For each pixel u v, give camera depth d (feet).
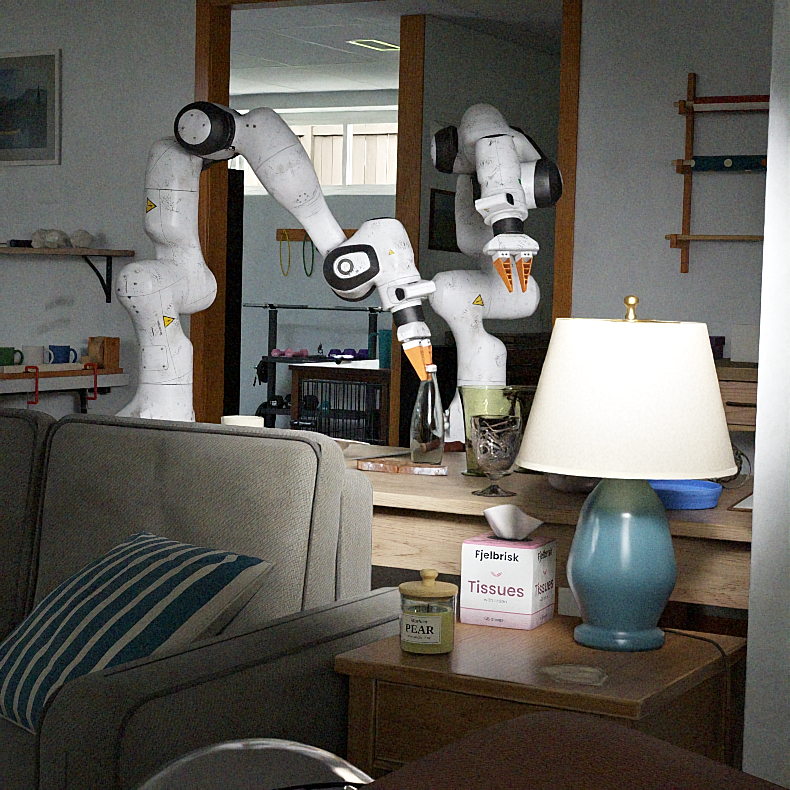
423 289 10.651
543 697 7.073
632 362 7.514
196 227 11.206
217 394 20.773
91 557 9.321
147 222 11.105
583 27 17.972
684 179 17.419
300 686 7.578
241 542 8.861
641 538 7.741
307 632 7.832
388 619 8.367
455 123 26.313
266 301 37.001
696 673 7.470
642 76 17.681
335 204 36.038
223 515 8.933
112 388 21.249
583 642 7.871
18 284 21.909
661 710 7.313
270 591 8.747
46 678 7.909
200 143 10.786
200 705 6.917
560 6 24.250
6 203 21.941
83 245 20.890
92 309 21.343
